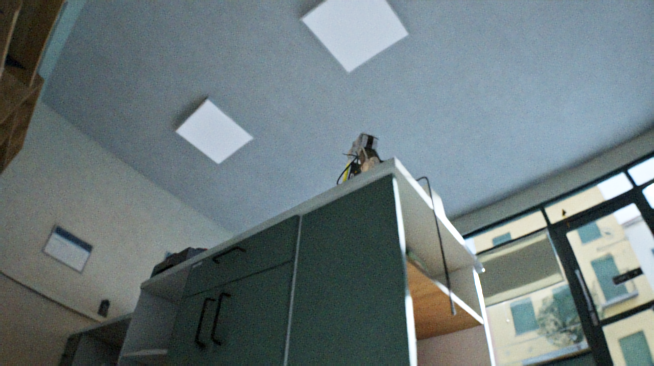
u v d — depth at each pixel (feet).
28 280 6.900
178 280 4.726
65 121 9.686
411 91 8.802
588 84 8.003
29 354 6.174
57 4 3.828
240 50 8.054
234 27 7.573
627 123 8.824
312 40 7.828
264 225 3.560
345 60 8.092
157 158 11.086
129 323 5.095
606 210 9.008
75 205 9.080
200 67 8.418
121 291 9.283
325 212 3.077
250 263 3.295
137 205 11.078
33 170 8.205
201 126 9.825
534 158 10.352
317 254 2.811
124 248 10.001
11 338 5.960
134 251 10.269
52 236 8.065
